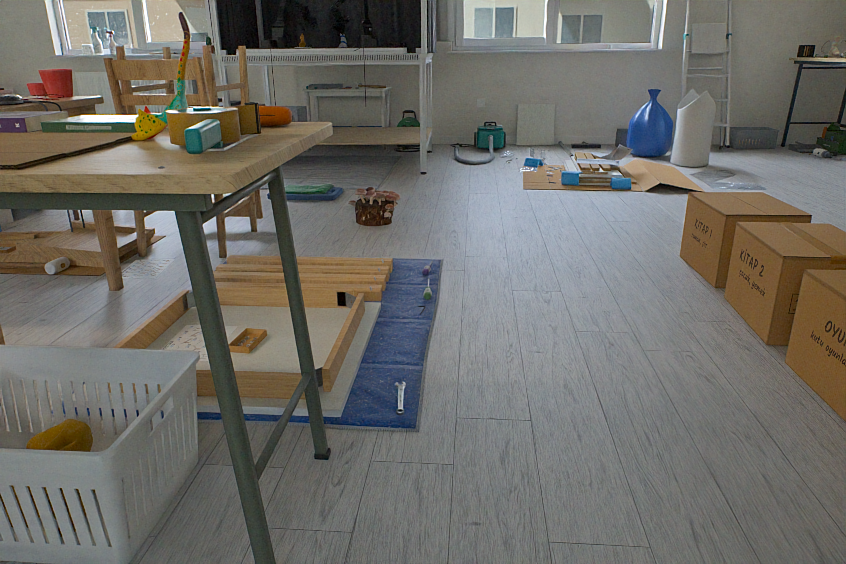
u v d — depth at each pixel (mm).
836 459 1474
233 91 6464
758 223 2297
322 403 1681
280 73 6363
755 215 2417
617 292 2493
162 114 1055
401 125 6250
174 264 2877
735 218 2421
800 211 2456
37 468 1093
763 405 1698
